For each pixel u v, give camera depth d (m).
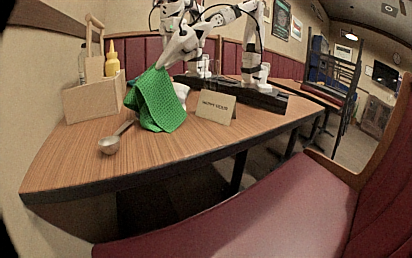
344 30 2.507
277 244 0.309
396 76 1.261
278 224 0.369
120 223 0.614
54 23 0.142
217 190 1.064
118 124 0.266
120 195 0.841
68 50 0.275
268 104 0.416
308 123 2.453
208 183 1.119
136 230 0.675
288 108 0.467
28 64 0.082
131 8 0.830
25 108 0.089
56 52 0.198
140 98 0.250
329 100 0.762
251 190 0.497
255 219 0.391
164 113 0.272
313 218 0.366
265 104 0.420
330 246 0.256
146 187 0.992
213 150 0.232
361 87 2.514
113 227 0.494
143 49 0.985
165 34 0.309
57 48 0.199
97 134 0.222
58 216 0.143
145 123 0.256
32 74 0.103
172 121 0.276
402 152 0.143
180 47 0.246
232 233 0.350
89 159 0.162
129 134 0.239
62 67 0.250
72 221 0.195
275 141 1.773
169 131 0.258
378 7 0.782
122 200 0.834
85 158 0.161
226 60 1.460
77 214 0.235
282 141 1.785
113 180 0.151
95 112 0.273
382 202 0.162
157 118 0.263
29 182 0.068
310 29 0.750
